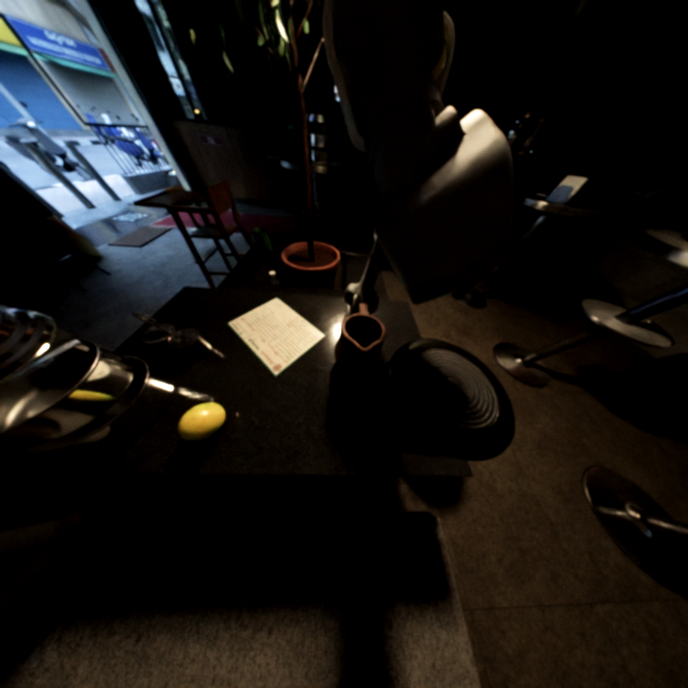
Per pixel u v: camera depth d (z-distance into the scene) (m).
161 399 0.346
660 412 1.238
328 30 0.129
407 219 0.107
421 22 0.135
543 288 2.308
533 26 2.845
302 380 0.427
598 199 2.014
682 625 0.652
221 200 1.233
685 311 1.476
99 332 1.271
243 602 0.372
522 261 2.813
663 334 0.866
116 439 0.300
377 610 0.380
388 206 0.117
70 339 0.277
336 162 1.563
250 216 3.134
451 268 0.098
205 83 3.411
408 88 0.107
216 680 0.318
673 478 0.971
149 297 1.555
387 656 0.347
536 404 1.195
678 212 1.485
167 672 0.319
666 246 0.656
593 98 2.084
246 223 2.897
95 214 2.622
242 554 0.414
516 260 2.855
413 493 0.834
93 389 0.250
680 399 1.326
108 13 2.010
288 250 1.289
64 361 0.298
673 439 1.117
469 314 1.797
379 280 1.281
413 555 0.435
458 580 0.676
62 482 0.617
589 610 0.657
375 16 0.112
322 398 0.402
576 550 0.756
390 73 0.111
